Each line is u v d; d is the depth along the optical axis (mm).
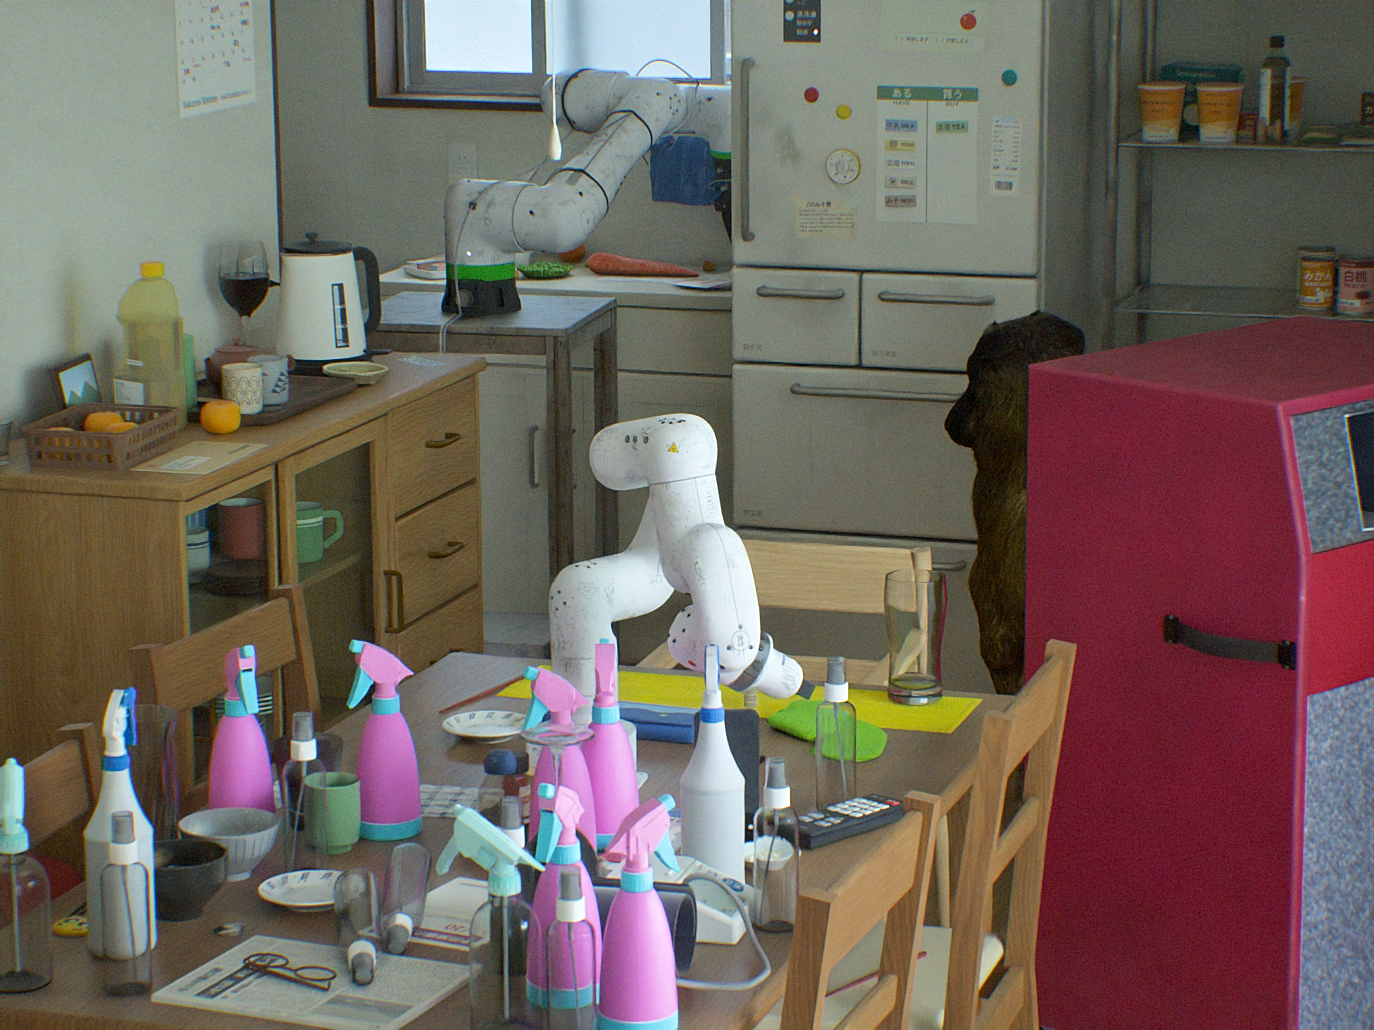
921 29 6767
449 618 6246
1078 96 7052
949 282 6856
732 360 7304
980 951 4259
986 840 4211
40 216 5609
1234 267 7389
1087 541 5146
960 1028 4270
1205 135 7015
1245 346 5320
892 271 6929
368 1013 3563
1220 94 6976
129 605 5276
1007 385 6424
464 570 6300
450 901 3928
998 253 6813
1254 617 4941
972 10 6728
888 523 6995
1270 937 5007
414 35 8001
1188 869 5099
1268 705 4946
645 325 7349
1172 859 5119
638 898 3485
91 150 5756
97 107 5767
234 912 3900
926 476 6950
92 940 3750
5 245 5510
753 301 6989
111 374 5865
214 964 3712
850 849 4108
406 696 4792
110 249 5836
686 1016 3568
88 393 5640
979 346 6413
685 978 3678
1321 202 7306
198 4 6081
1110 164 7023
